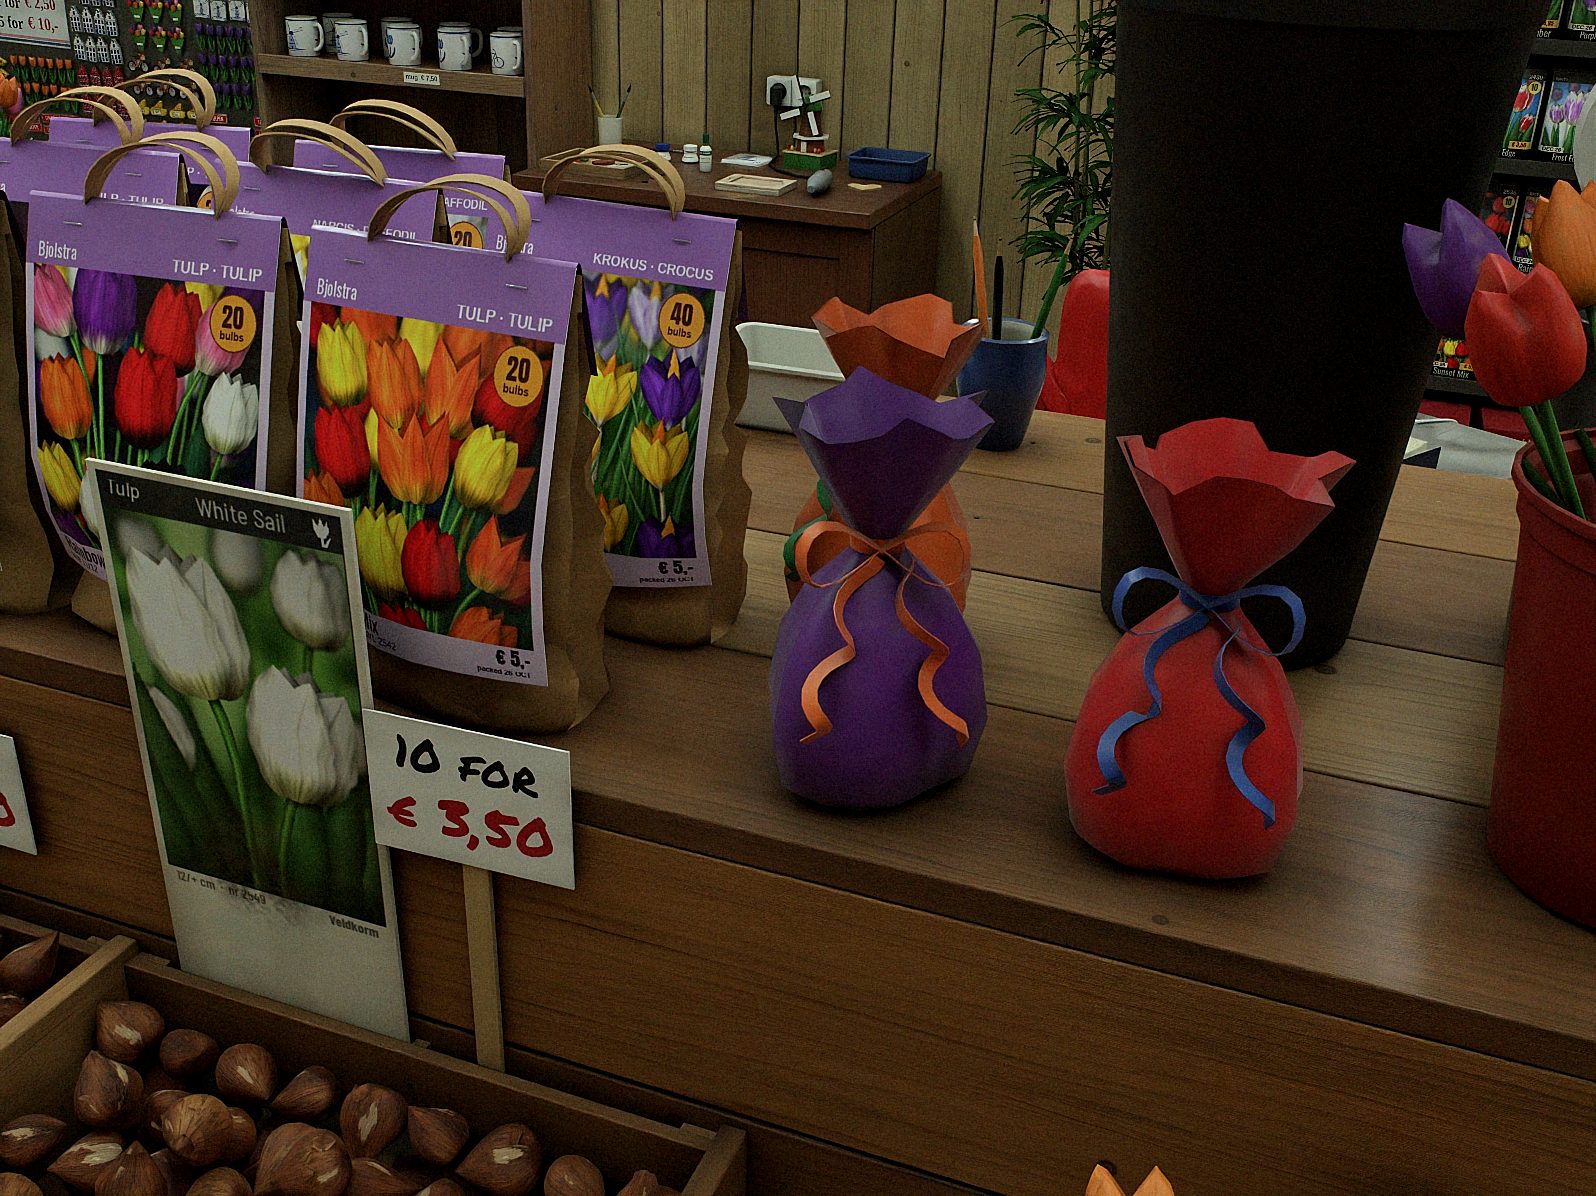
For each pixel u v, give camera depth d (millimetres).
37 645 941
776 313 3488
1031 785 835
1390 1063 708
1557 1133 691
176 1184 873
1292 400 865
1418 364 881
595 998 874
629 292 899
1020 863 771
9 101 3147
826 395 775
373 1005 933
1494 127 821
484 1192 880
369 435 826
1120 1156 784
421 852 863
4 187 1025
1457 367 3386
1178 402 894
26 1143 889
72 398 892
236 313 853
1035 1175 809
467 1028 923
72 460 899
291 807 888
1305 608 937
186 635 862
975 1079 799
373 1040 935
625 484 916
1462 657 987
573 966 871
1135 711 727
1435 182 812
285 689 851
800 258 3417
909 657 766
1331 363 854
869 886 775
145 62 4445
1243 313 850
